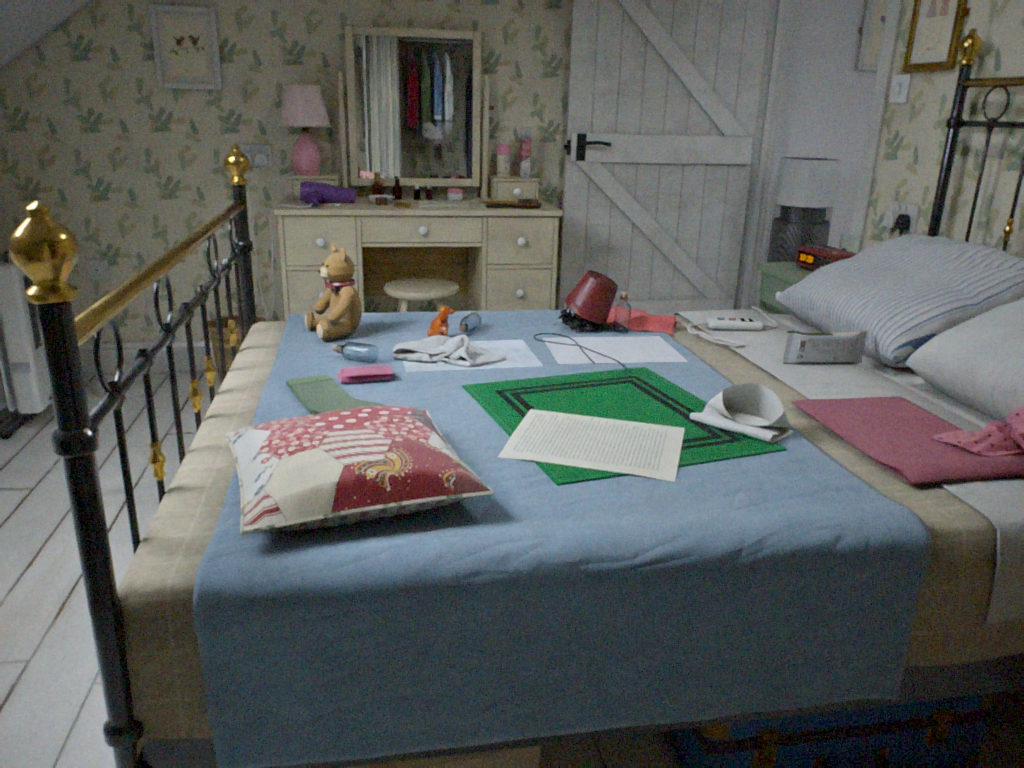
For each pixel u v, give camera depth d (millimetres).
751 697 1099
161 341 1165
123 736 938
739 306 3777
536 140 3439
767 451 1301
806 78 3558
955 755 1433
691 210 3554
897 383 1669
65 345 791
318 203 3076
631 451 1286
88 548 862
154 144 3182
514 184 3298
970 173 2261
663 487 1172
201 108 3170
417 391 1542
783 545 1035
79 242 3251
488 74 3317
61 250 756
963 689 1190
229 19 3086
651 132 3409
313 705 974
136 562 972
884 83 2596
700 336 2025
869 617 1087
